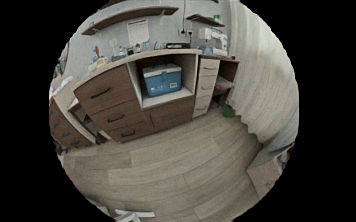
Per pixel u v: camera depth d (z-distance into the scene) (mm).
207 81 652
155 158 679
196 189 439
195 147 751
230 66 759
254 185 235
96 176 390
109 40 421
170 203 347
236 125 887
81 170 330
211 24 556
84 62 395
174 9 316
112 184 397
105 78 318
